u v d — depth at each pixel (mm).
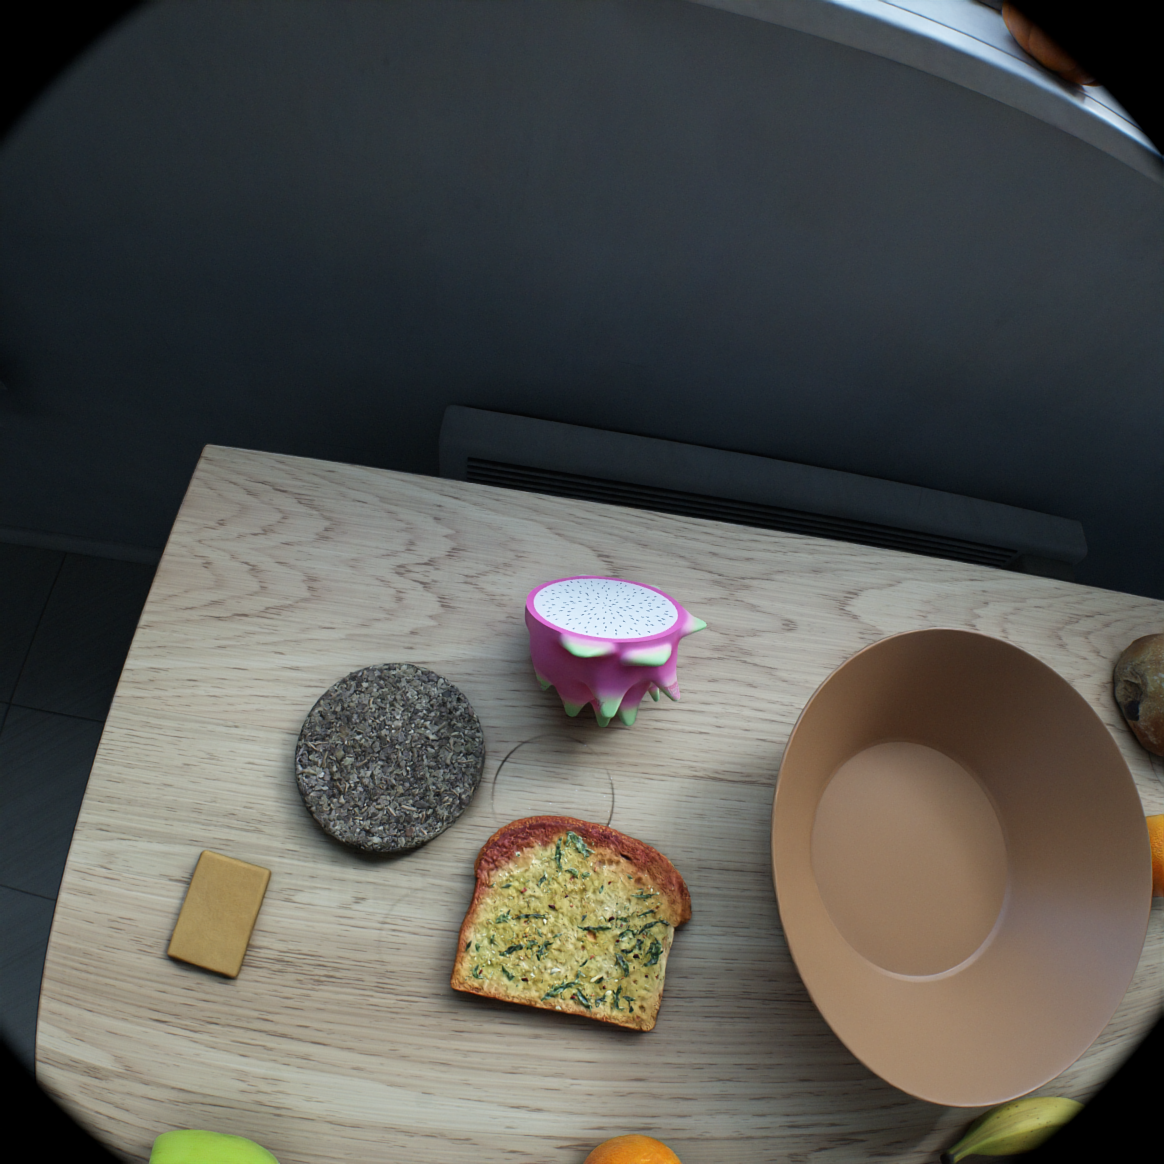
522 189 431
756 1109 329
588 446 631
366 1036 319
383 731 370
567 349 574
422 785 362
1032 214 394
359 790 356
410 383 636
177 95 369
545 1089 321
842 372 564
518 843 358
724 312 517
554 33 333
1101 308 452
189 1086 294
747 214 432
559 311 533
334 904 343
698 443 683
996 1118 316
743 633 443
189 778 356
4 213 448
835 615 460
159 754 358
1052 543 677
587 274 496
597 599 386
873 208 413
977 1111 339
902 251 441
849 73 333
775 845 318
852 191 404
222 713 373
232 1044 307
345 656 397
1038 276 439
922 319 496
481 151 407
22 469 862
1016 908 381
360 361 612
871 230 429
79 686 1039
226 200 449
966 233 418
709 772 402
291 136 400
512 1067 323
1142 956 389
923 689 402
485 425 623
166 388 670
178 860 338
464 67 355
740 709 421
